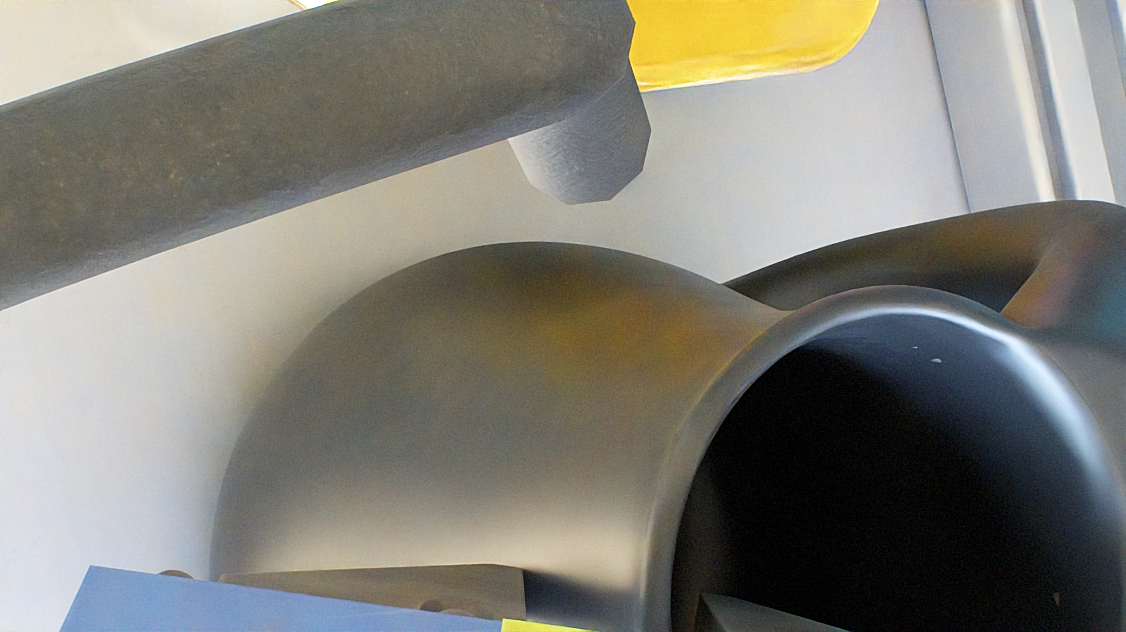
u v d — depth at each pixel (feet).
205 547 1.192
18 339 1.149
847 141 1.392
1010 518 1.027
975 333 0.951
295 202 0.282
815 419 1.183
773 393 1.216
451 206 1.265
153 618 0.716
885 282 1.179
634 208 1.320
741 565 1.289
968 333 0.952
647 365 0.968
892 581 1.136
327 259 1.229
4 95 1.148
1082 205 1.086
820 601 1.227
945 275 1.149
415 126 0.281
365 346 1.101
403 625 0.733
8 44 1.150
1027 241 1.093
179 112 0.269
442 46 0.280
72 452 1.160
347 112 0.275
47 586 1.152
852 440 1.143
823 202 1.383
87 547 1.163
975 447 1.026
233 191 0.274
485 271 1.117
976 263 1.130
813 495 1.228
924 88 1.421
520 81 0.286
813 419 1.186
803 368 1.126
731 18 1.233
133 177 0.267
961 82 1.405
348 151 0.278
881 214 1.403
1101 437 0.975
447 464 1.013
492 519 0.981
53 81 1.160
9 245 0.264
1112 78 1.476
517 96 0.286
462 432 1.017
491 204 1.276
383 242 1.245
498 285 1.095
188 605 0.726
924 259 1.162
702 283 1.096
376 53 0.277
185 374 1.190
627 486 0.909
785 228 1.369
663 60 1.188
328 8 0.283
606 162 0.357
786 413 1.217
